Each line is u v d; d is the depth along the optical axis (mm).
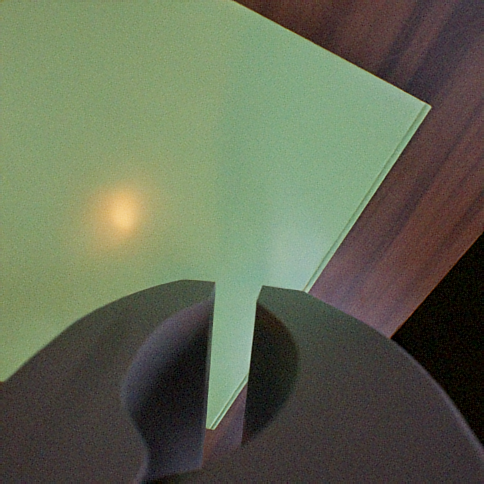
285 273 163
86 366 51
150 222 147
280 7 118
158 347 67
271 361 79
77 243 152
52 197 140
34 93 120
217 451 260
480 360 352
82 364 51
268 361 81
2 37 111
